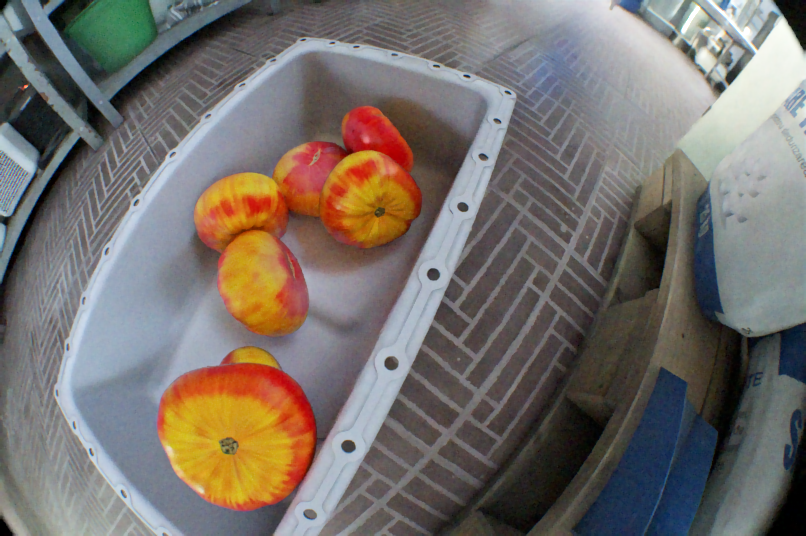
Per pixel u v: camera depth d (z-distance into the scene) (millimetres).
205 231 229
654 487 85
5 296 272
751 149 101
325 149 319
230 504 105
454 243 180
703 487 70
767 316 76
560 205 376
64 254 332
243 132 271
